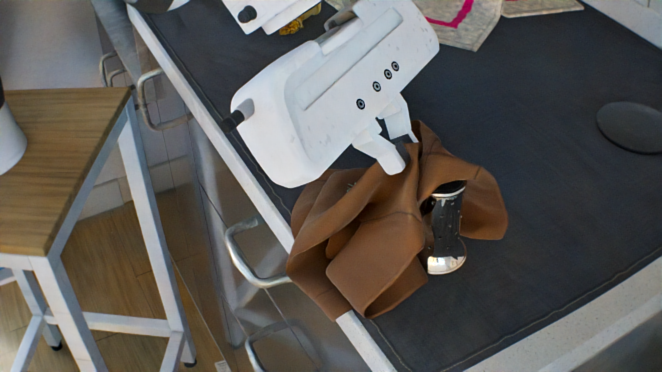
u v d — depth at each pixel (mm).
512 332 522
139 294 1734
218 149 757
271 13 474
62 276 890
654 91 782
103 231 1919
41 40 1615
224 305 1196
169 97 1036
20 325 1646
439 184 519
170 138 1141
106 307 1700
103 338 1622
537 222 615
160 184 1434
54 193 917
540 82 797
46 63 1657
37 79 1667
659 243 586
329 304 549
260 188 667
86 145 1001
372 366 532
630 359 594
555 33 893
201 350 1596
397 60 541
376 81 520
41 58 1642
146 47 1090
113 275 1786
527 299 547
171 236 1548
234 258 743
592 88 786
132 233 1910
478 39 871
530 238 599
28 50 1611
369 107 510
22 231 858
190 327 1650
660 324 588
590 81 798
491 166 679
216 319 1345
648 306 545
